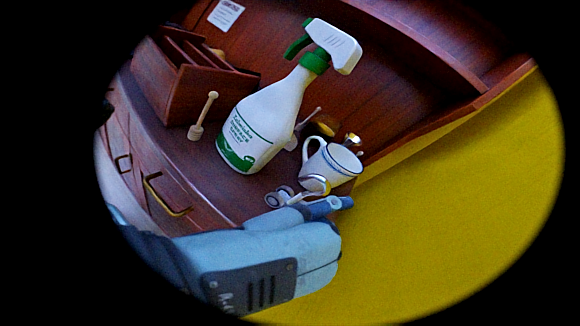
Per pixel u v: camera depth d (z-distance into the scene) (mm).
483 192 177
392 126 467
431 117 362
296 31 444
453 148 344
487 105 381
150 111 201
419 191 296
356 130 507
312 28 149
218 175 214
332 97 493
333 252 80
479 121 351
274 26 457
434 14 308
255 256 53
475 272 95
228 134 217
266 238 64
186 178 179
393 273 157
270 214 83
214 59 281
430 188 278
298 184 306
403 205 290
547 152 132
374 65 419
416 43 238
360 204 432
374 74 429
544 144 144
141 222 547
